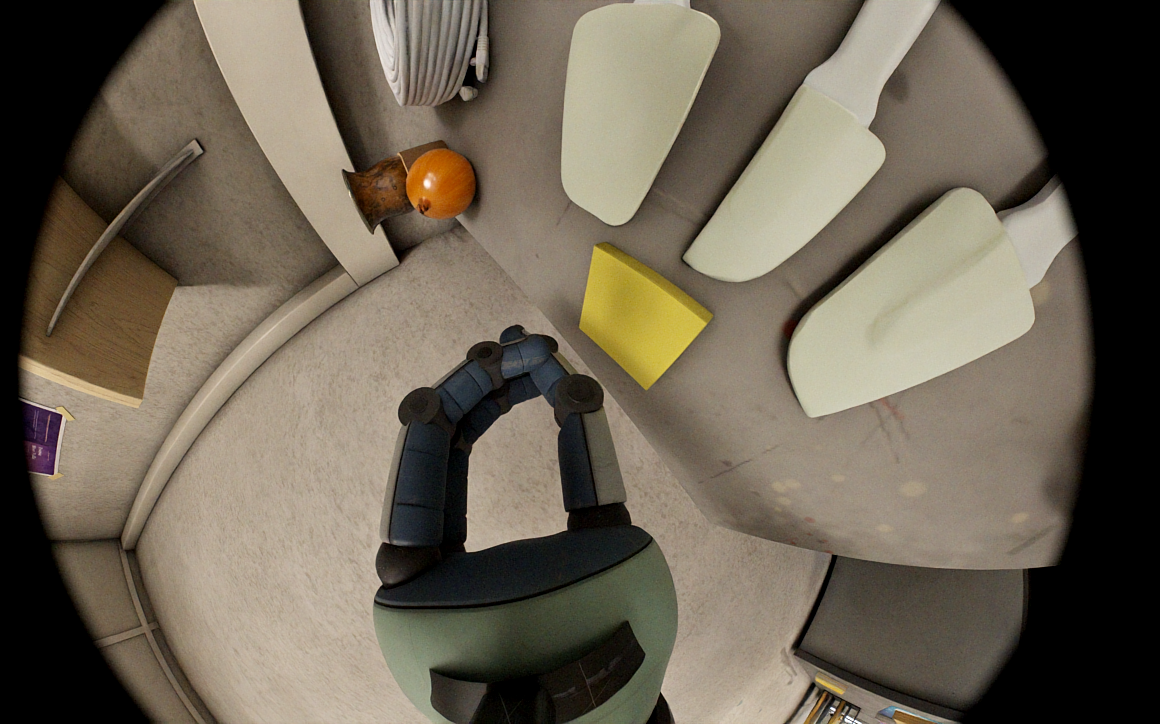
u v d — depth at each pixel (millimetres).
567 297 179
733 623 191
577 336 204
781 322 59
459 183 146
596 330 156
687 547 254
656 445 195
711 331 91
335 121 85
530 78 59
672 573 234
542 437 286
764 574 238
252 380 191
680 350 103
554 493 261
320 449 205
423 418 61
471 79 76
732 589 224
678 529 264
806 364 51
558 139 83
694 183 56
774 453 84
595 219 106
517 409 293
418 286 334
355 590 142
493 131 107
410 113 152
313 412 219
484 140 120
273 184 90
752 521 119
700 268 71
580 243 128
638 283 101
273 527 128
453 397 71
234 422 152
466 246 387
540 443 282
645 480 287
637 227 90
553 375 92
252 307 163
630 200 69
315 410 221
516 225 170
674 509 276
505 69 60
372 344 281
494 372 84
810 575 235
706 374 106
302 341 248
